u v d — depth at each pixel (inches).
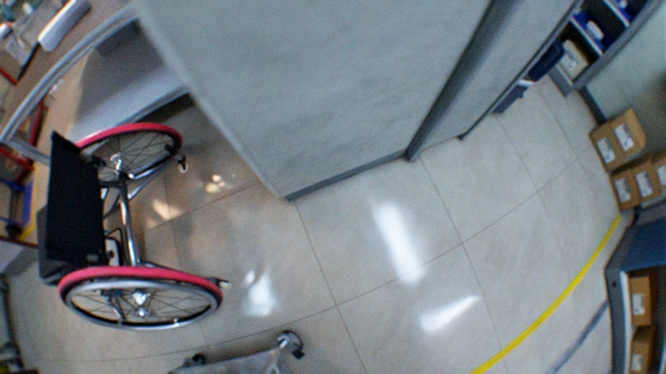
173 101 46.75
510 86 26.11
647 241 22.44
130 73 38.92
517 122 44.31
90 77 40.58
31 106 17.77
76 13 19.52
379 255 36.62
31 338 25.11
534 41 17.23
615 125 33.69
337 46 13.56
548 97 47.36
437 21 13.74
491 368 29.39
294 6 9.85
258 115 16.86
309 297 34.78
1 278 29.07
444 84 22.88
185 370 22.34
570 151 42.28
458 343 31.57
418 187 39.89
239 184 40.40
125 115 35.18
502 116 44.67
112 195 40.02
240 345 32.18
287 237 37.64
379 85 19.25
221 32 9.54
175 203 39.44
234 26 9.57
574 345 27.80
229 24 9.34
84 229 15.73
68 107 50.18
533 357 28.89
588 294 31.35
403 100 23.17
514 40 16.39
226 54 10.90
